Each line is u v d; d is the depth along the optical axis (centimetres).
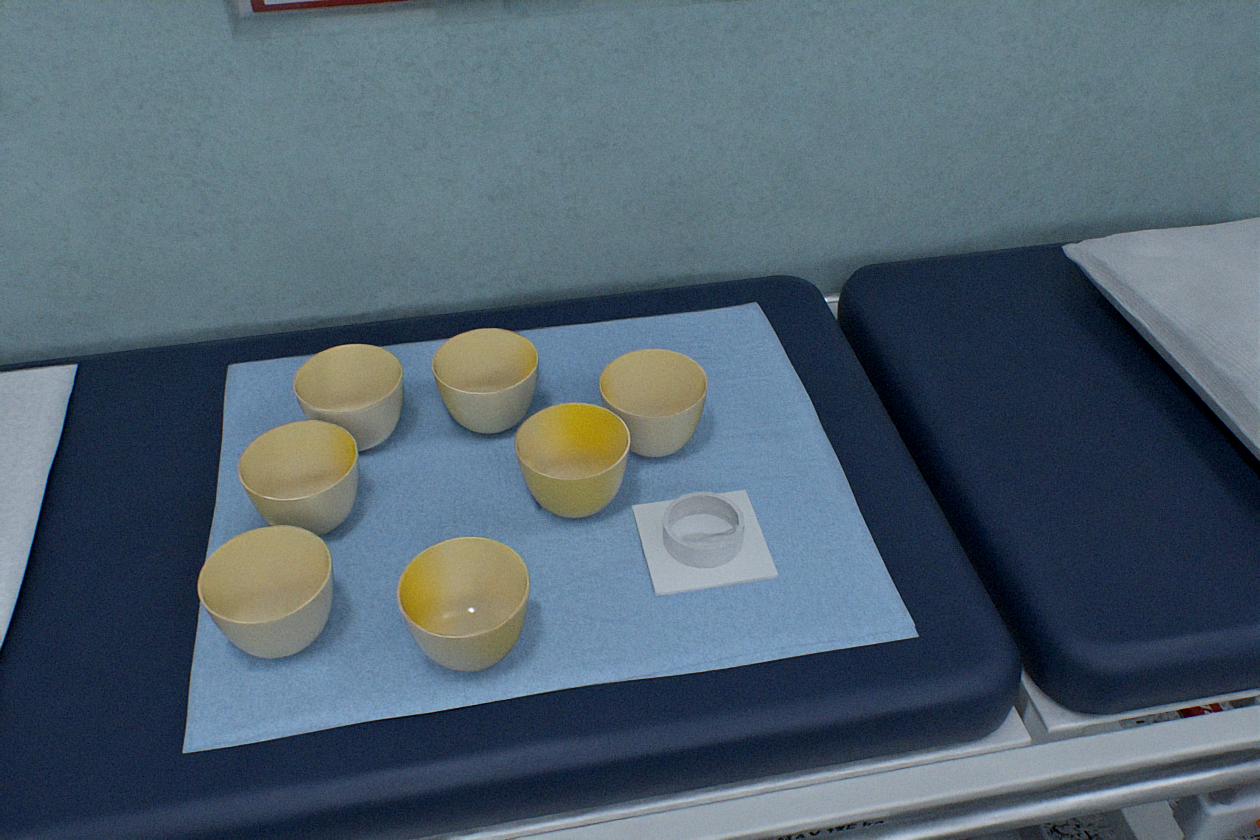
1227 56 134.8
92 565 94.1
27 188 117.8
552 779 80.9
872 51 125.8
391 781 79.3
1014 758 88.8
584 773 81.3
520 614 81.7
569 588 91.6
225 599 86.7
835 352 114.8
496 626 79.9
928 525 96.8
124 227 122.5
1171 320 108.6
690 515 97.1
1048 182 141.6
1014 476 101.2
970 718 85.9
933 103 131.4
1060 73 132.0
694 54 122.1
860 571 92.7
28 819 77.0
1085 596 90.9
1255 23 132.7
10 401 108.7
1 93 111.3
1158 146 141.2
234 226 124.8
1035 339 116.2
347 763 80.0
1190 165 144.0
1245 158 145.0
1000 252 128.7
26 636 88.6
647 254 137.3
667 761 82.2
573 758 80.9
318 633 85.4
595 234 134.1
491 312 120.6
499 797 80.9
